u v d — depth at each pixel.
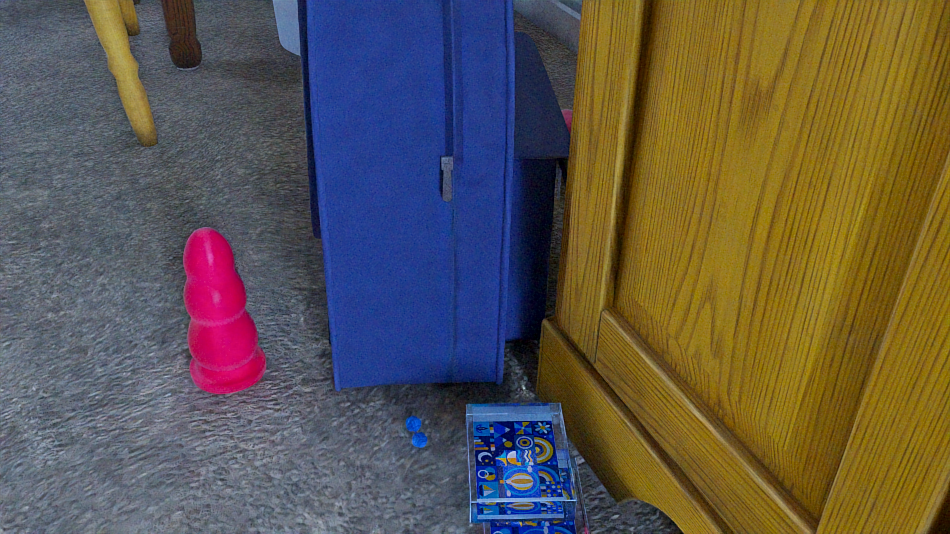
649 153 0.540
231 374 0.793
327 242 0.704
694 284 0.521
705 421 0.541
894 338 0.390
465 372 0.792
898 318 0.385
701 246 0.506
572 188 0.669
